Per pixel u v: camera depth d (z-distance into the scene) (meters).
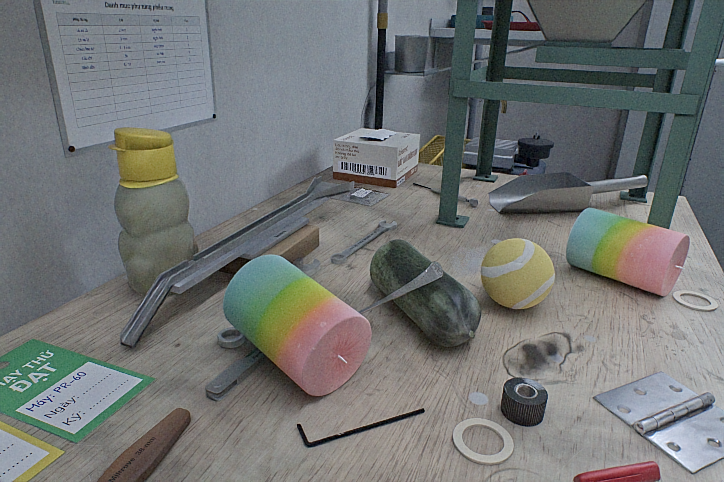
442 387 0.388
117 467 0.299
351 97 1.032
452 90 0.635
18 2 0.414
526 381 0.367
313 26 0.846
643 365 0.419
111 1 0.490
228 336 0.443
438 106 1.658
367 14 1.033
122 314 0.471
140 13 0.523
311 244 0.603
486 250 0.625
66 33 0.454
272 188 0.817
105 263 0.539
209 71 0.632
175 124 0.595
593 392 0.386
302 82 0.845
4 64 0.412
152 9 0.536
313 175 0.908
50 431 0.336
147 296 0.432
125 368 0.399
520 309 0.497
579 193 0.733
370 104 1.120
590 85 2.314
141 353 0.417
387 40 1.156
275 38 0.752
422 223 0.704
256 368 0.401
